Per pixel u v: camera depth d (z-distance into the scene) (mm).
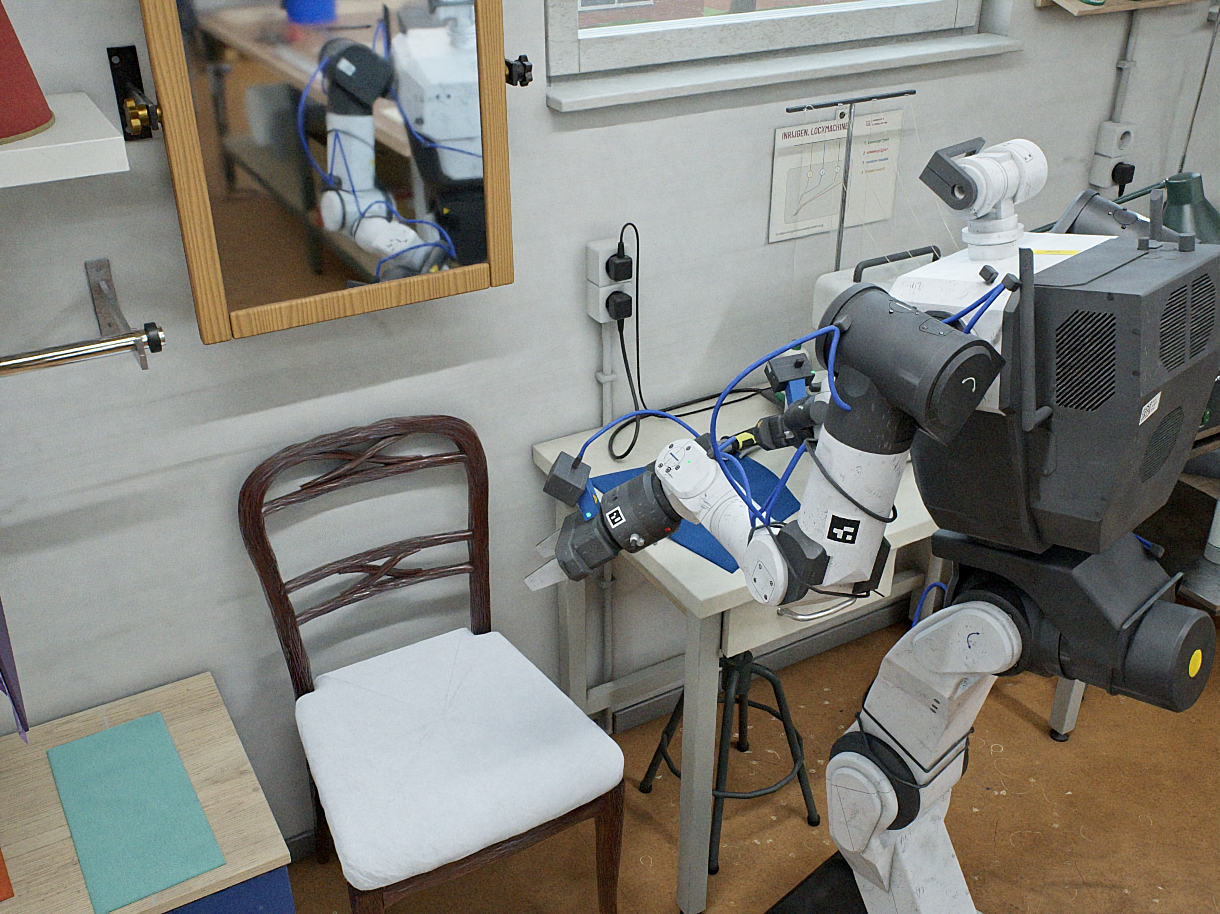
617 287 2047
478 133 1697
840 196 2264
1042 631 1342
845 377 1157
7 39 1324
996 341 1172
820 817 2385
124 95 1572
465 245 1762
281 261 1632
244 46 1490
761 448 2138
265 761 2161
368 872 1691
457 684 1988
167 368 1762
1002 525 1279
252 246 1603
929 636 1425
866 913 1948
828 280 2066
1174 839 2332
